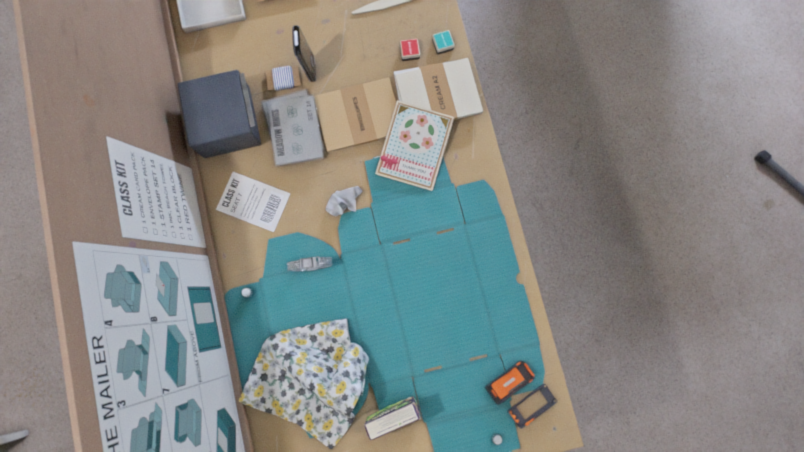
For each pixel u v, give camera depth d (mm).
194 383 803
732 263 1752
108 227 714
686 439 1662
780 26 1888
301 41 893
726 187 1793
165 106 936
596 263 1750
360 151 980
